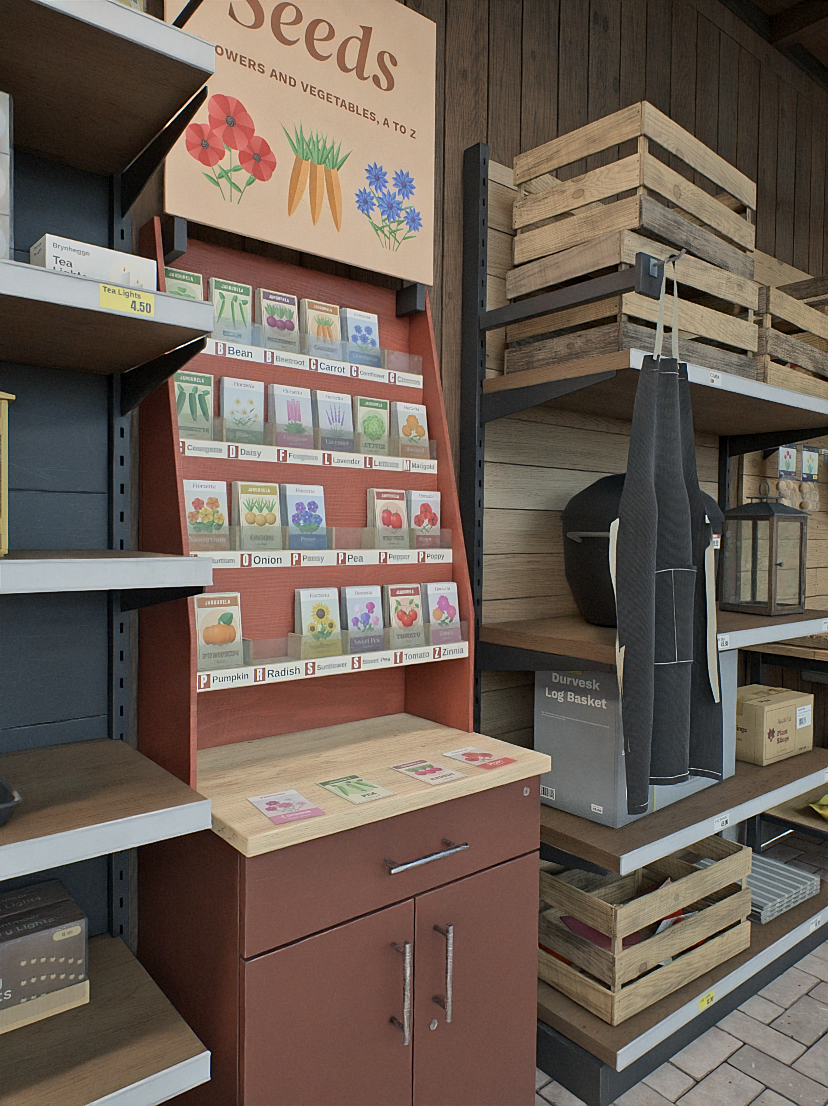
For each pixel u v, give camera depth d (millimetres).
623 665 1442
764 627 1962
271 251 1610
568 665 1702
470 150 1917
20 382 1280
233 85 1428
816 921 2204
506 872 1459
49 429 1310
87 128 1191
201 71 1038
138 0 1036
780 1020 1950
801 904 2271
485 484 1975
